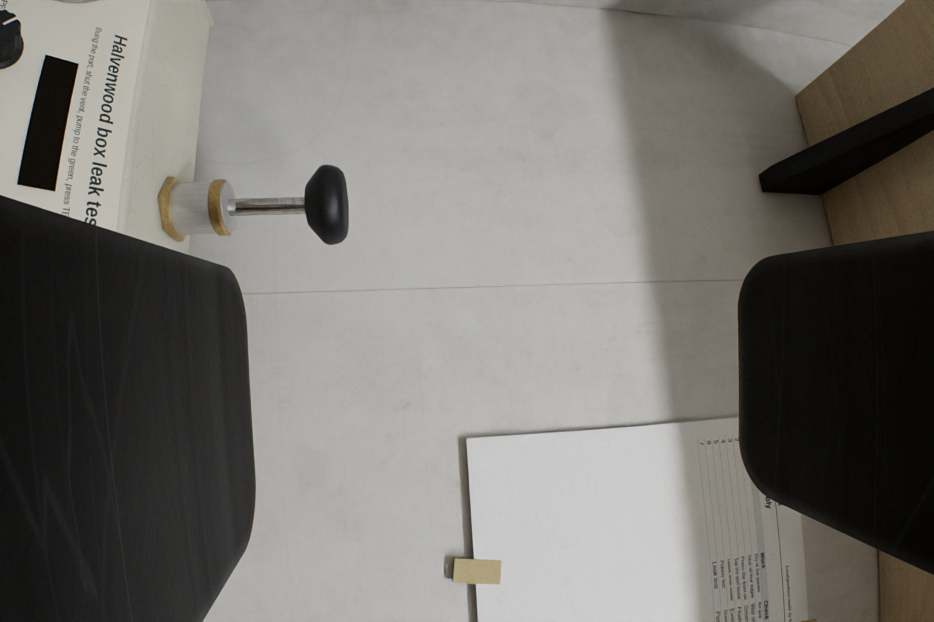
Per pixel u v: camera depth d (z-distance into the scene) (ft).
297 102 1.425
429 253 1.382
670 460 1.334
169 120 0.908
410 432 1.283
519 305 1.383
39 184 0.660
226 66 1.423
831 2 1.532
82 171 0.707
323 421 1.264
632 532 1.282
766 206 1.543
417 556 1.227
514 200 1.442
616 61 1.582
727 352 1.428
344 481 1.242
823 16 1.607
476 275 1.385
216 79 1.411
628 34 1.612
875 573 1.352
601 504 1.289
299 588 1.181
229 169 1.363
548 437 1.304
